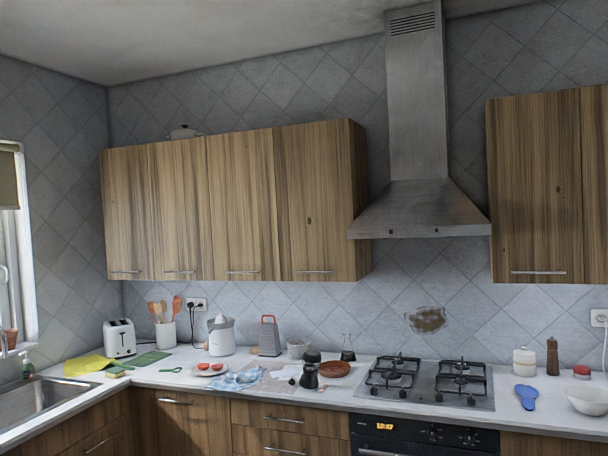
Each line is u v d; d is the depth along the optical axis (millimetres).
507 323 2196
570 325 2096
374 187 2396
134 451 2363
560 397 1818
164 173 2480
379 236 1917
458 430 1747
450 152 2245
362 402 1869
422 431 1798
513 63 2118
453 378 1970
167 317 2955
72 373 2416
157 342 2777
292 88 2534
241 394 2066
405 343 2386
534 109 1797
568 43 2031
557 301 2110
